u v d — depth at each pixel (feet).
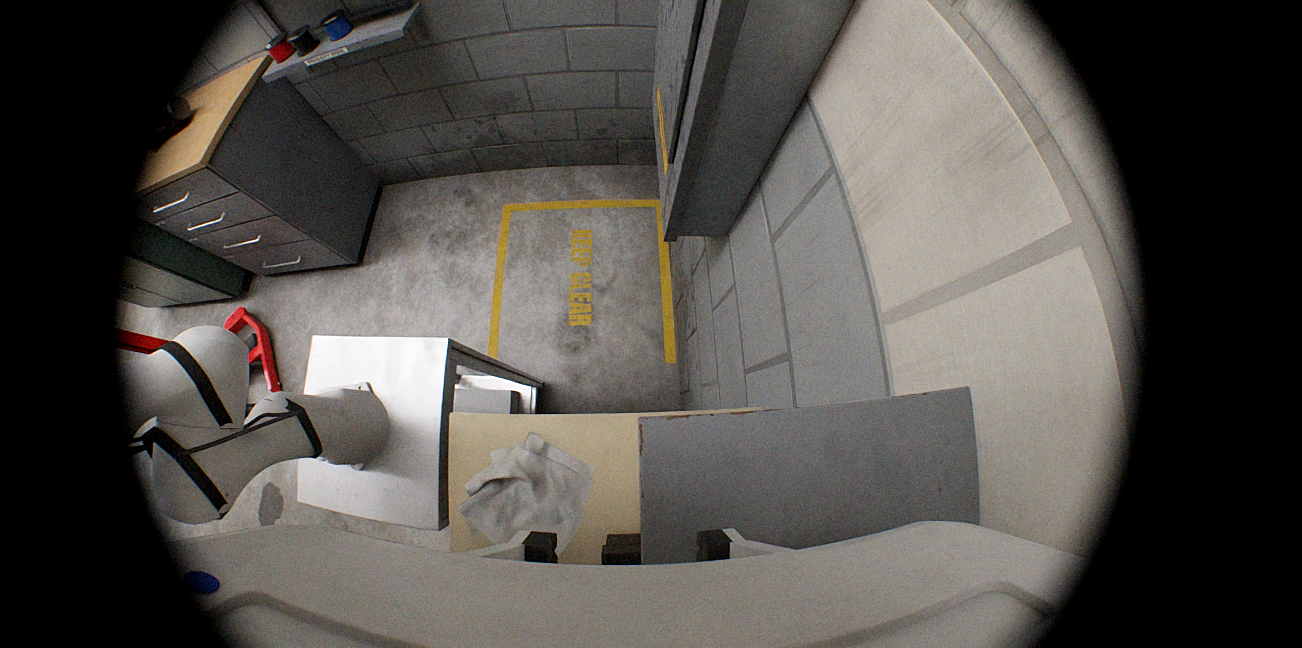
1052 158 0.370
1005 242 0.512
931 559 0.168
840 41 0.936
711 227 2.442
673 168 1.995
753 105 1.338
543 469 1.783
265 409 1.122
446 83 3.772
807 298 1.442
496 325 5.027
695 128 1.463
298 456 1.236
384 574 0.169
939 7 0.513
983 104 0.492
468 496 1.753
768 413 0.586
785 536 0.530
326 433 1.385
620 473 1.828
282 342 4.782
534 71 3.816
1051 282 0.412
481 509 1.710
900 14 0.639
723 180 1.898
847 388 1.149
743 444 0.571
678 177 1.845
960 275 0.648
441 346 2.022
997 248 0.534
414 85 3.684
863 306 1.054
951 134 0.604
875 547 0.209
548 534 0.360
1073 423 0.359
